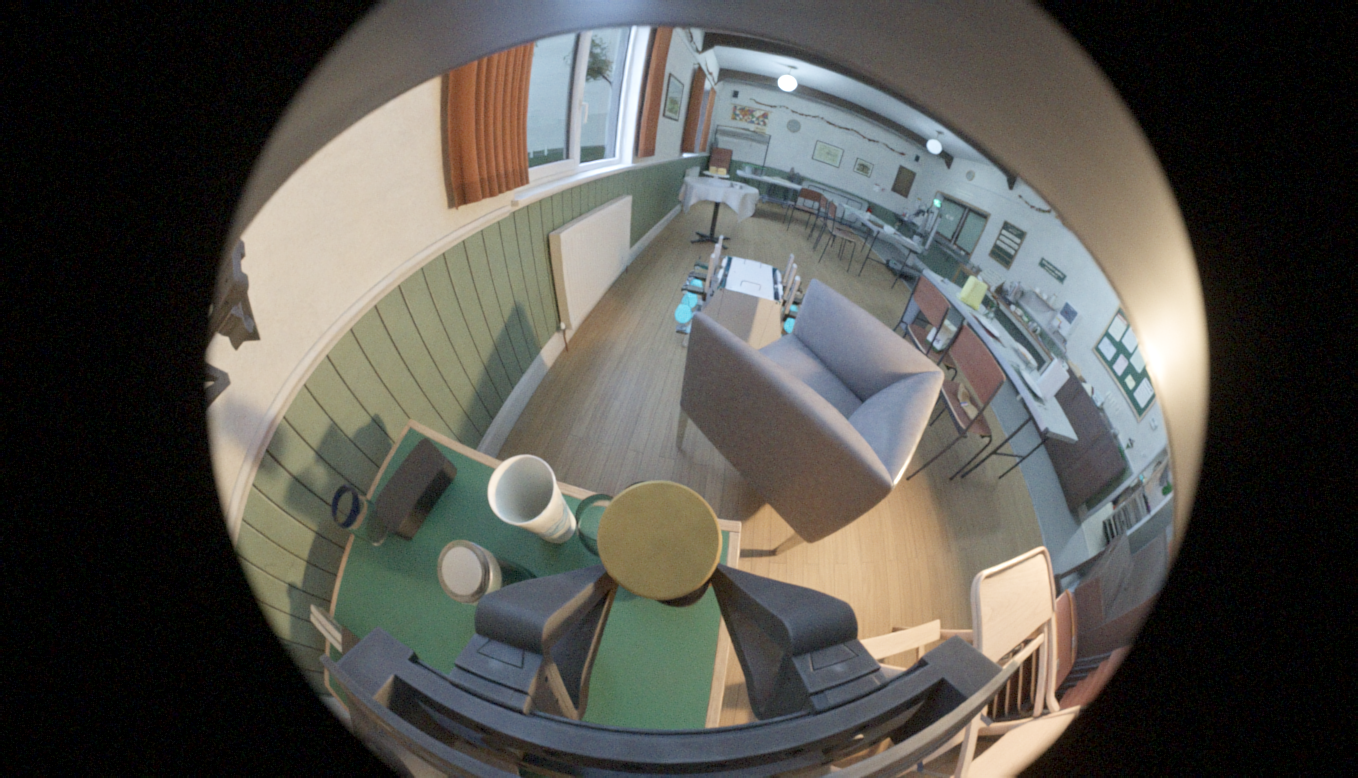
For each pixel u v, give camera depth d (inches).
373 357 16.30
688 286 63.00
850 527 44.39
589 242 58.12
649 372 63.55
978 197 125.79
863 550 41.23
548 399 53.70
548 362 58.36
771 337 64.88
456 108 13.32
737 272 65.14
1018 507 47.61
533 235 41.65
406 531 10.24
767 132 203.61
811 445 24.81
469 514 13.71
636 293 85.88
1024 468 58.85
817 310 44.77
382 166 9.66
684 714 8.28
